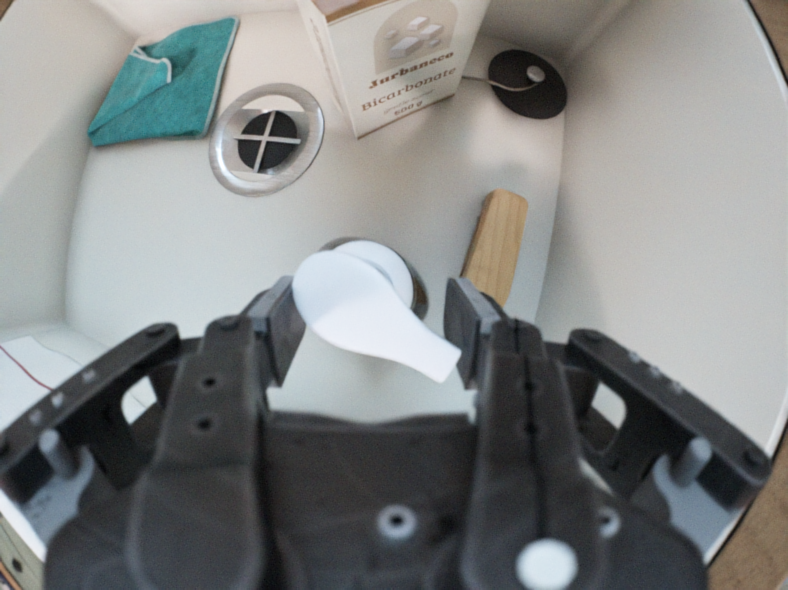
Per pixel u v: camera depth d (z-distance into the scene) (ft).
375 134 0.806
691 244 0.335
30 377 0.432
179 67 0.725
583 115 0.685
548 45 0.727
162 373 0.190
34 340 0.586
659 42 0.340
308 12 0.365
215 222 0.818
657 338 0.387
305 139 0.808
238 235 0.823
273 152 0.834
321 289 0.300
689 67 0.282
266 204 0.817
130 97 0.696
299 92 0.785
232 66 0.774
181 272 0.828
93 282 0.823
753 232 0.213
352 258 0.298
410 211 0.825
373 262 0.413
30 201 0.546
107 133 0.727
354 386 0.861
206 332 0.205
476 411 0.236
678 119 0.343
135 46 0.738
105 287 0.826
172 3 0.599
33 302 0.640
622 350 0.197
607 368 0.180
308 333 0.848
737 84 0.188
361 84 0.536
